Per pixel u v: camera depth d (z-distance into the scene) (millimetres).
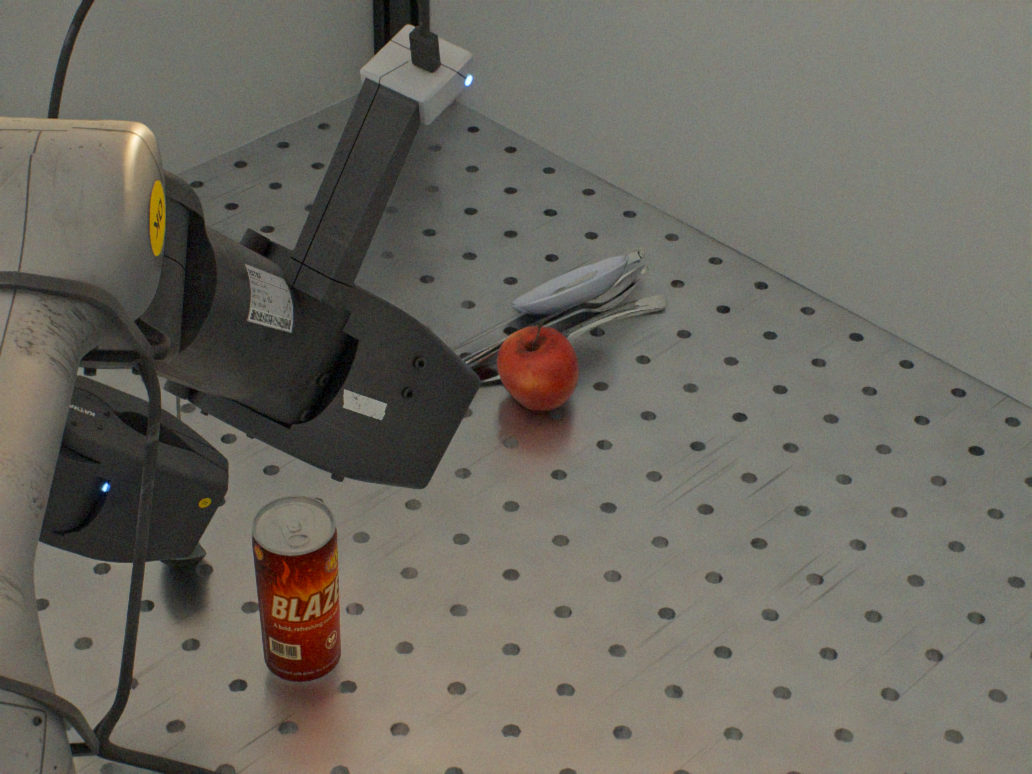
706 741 1188
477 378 873
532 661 1238
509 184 1704
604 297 1520
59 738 531
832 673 1237
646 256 1618
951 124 1399
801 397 1469
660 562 1316
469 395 871
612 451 1411
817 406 1460
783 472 1397
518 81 1740
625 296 1537
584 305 1558
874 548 1334
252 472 1380
